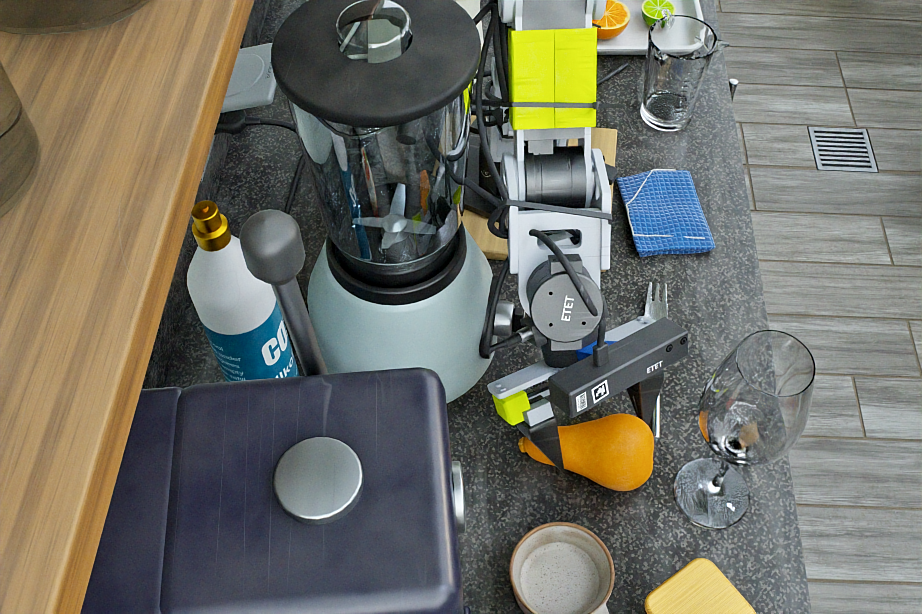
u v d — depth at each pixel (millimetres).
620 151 1104
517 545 787
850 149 2343
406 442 432
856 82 2485
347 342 830
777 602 797
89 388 325
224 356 728
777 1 2685
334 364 868
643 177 1061
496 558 824
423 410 442
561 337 727
